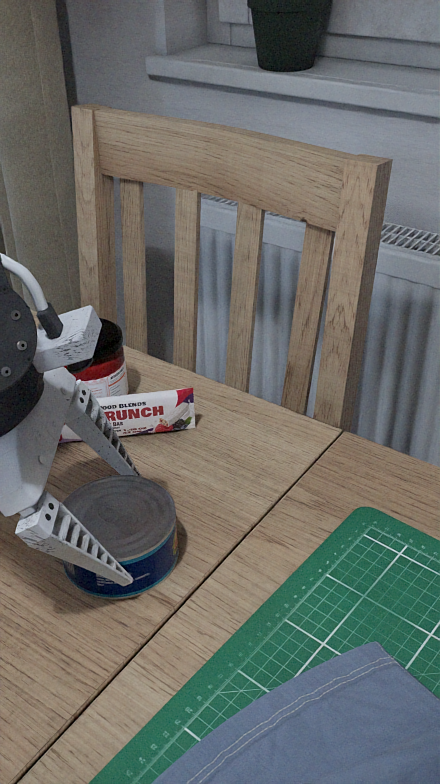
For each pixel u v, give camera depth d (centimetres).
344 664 47.5
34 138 134.1
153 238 159.9
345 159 73.2
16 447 45.0
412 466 63.4
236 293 90.7
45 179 138.6
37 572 54.9
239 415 69.8
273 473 63.1
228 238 130.8
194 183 88.2
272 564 55.0
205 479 62.7
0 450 45.5
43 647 49.7
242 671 47.6
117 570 50.0
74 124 92.3
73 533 47.6
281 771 42.1
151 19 134.0
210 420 69.3
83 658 48.9
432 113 110.0
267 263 128.5
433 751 38.9
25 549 56.8
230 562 55.3
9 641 50.1
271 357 138.0
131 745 43.8
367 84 114.8
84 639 50.1
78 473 63.7
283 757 42.7
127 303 102.4
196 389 73.4
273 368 139.1
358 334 81.5
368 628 50.0
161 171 89.7
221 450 65.8
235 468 63.8
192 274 93.7
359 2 121.1
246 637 49.6
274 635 49.7
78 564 48.3
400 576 53.5
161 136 87.2
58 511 47.4
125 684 47.3
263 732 44.0
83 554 47.4
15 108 130.5
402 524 57.7
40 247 145.2
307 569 54.3
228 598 52.6
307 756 42.7
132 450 66.1
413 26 118.0
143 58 139.1
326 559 55.0
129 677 47.7
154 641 49.8
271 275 128.9
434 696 45.7
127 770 42.6
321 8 117.8
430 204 119.9
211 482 62.4
